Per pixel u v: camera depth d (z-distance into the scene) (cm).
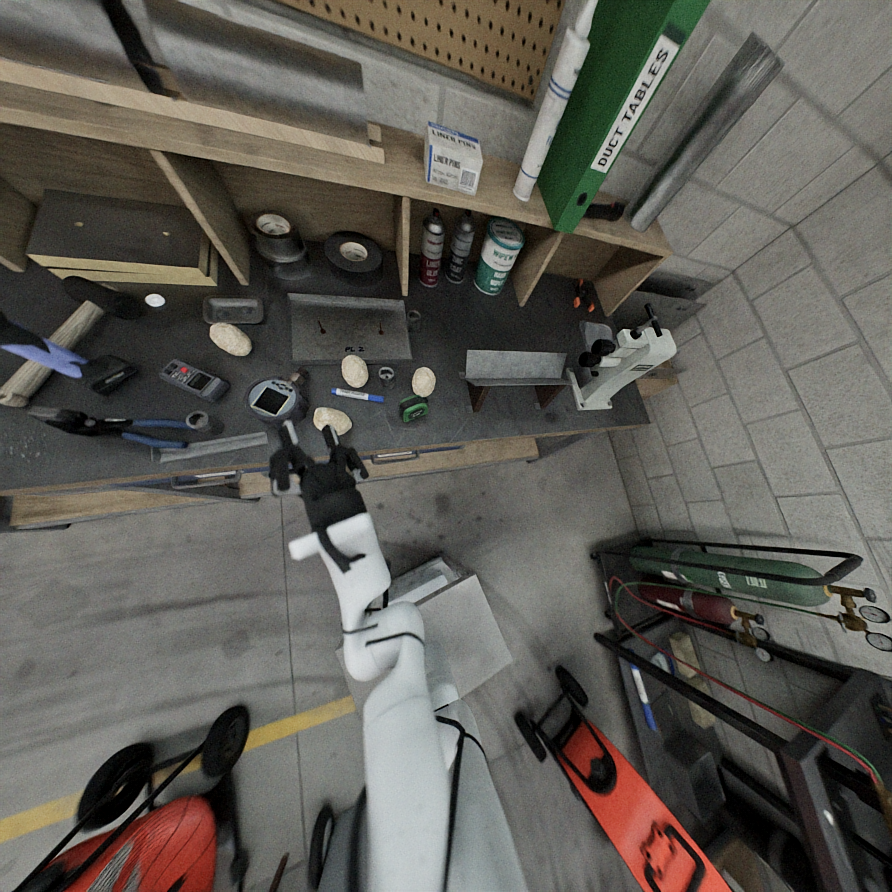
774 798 116.6
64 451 43.3
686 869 70.5
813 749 70.0
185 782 90.5
